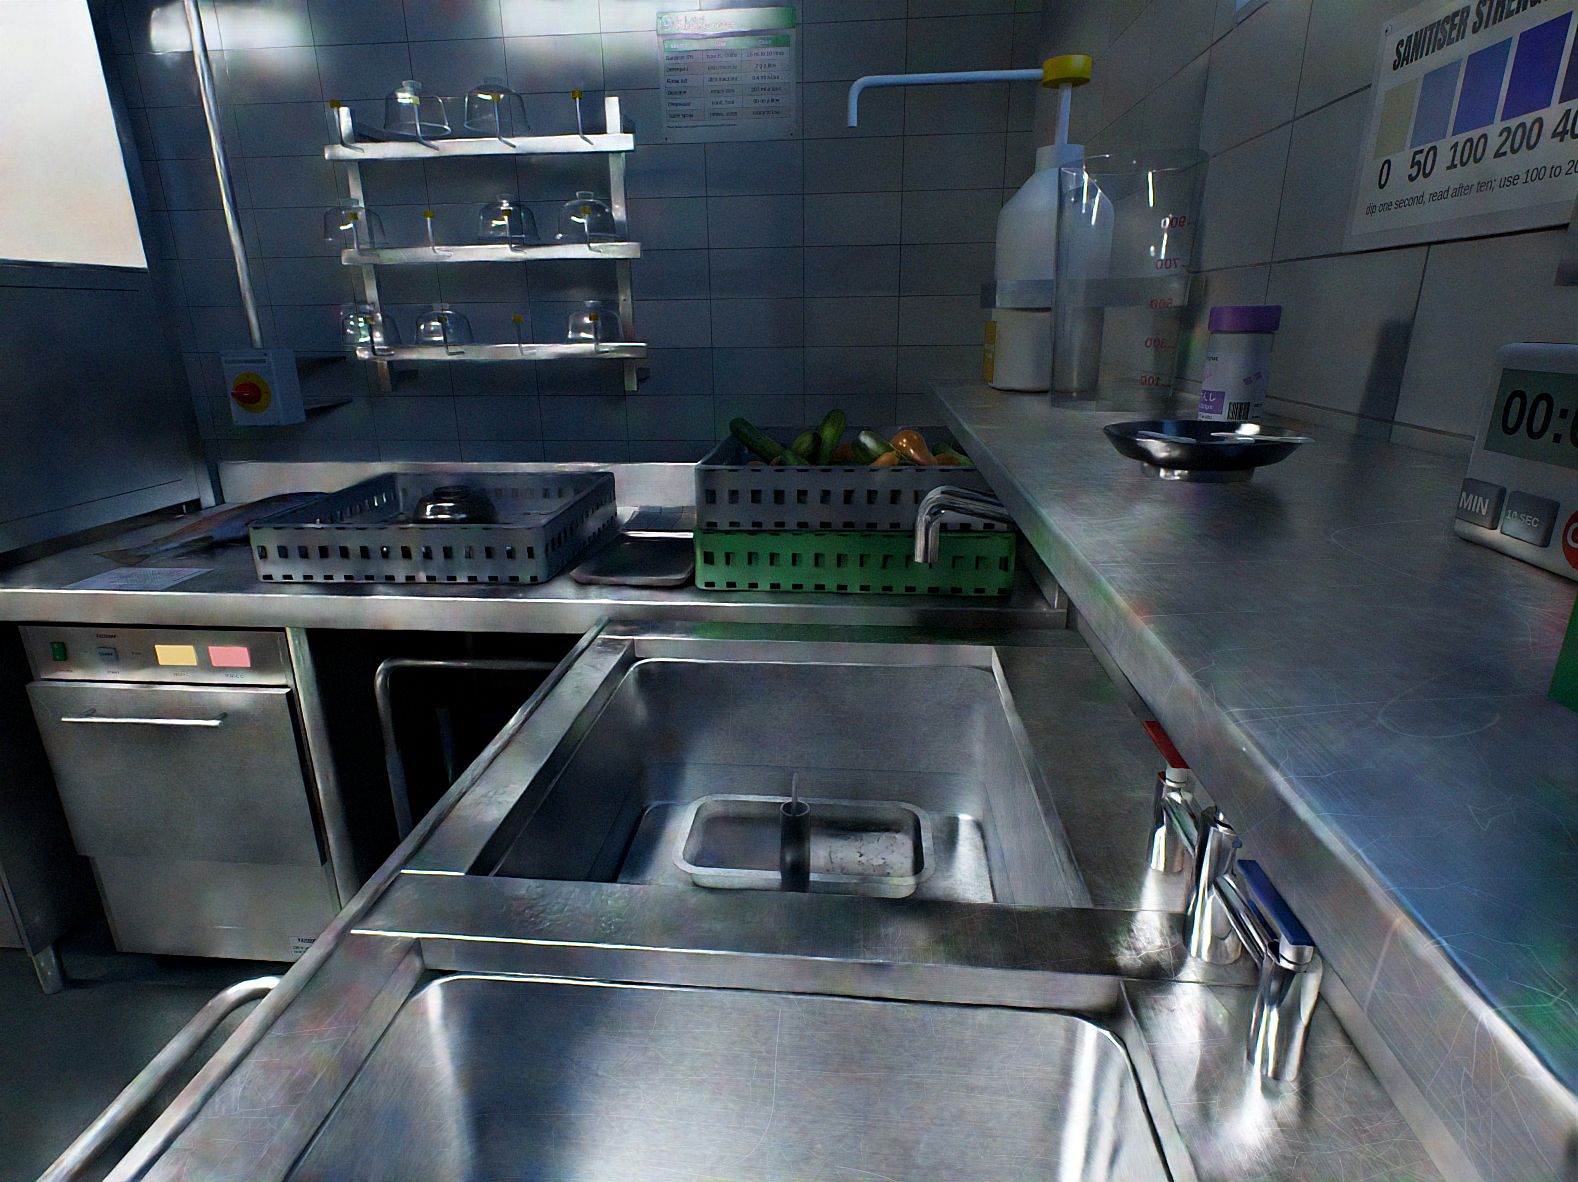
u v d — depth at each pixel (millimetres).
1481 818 135
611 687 1063
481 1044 632
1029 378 842
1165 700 202
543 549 1393
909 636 1156
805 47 1665
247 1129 465
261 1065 505
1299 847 140
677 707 1191
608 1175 660
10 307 1550
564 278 1843
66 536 2068
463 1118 647
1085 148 1262
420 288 1881
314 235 1868
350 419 1989
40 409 1609
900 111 1683
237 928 1680
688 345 1861
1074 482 403
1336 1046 507
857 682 1153
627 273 1708
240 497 2053
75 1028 1620
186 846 1602
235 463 2028
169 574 1488
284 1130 467
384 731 1529
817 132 1708
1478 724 165
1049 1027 577
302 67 1767
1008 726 980
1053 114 1487
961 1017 581
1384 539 297
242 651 1484
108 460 1754
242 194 1857
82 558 1598
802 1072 610
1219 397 509
